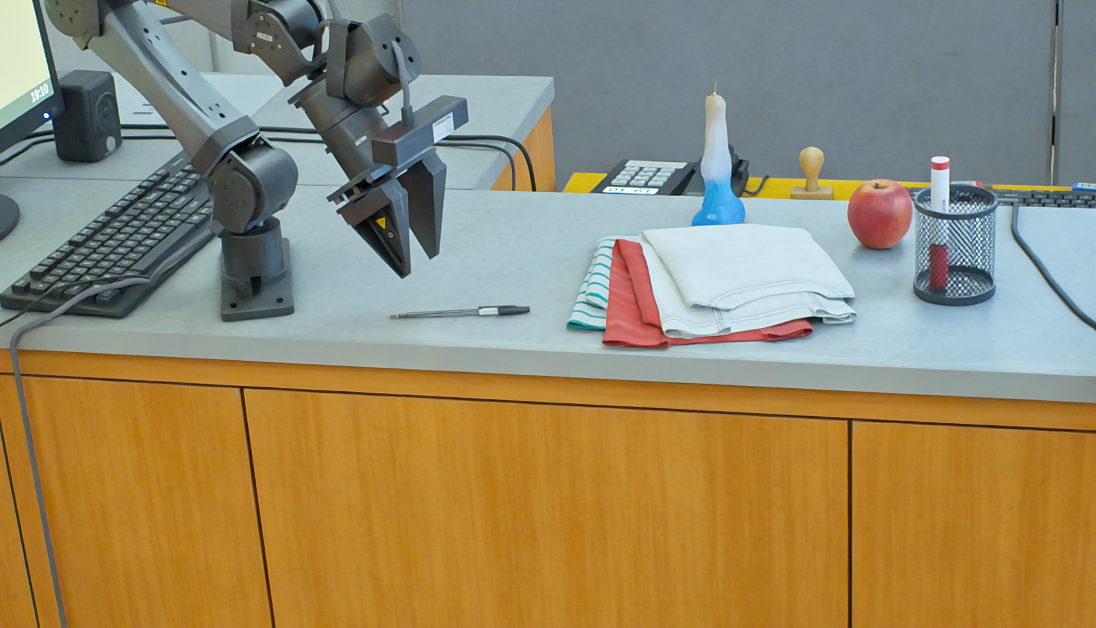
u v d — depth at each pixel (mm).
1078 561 2059
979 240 2264
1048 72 3750
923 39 3781
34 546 2362
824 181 2857
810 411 2060
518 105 2757
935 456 2050
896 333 2072
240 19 2117
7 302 2259
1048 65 3745
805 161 2761
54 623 2401
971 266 2180
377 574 2264
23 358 2257
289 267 2283
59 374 2254
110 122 2677
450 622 2268
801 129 3906
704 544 2152
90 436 2280
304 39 2118
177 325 2201
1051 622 2094
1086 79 3739
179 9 2155
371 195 2099
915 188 2764
